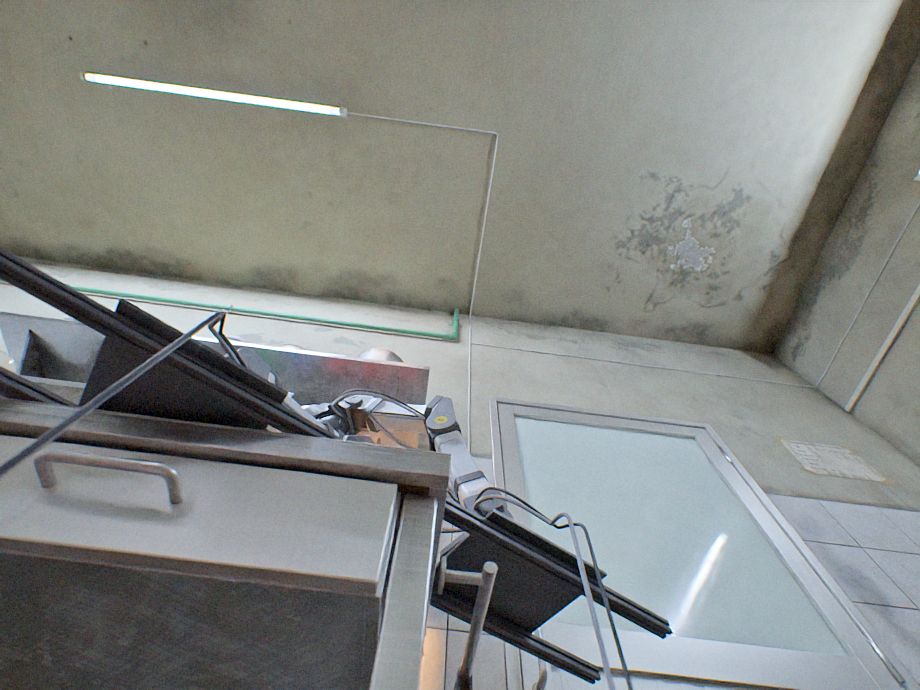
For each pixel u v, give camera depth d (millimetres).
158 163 2390
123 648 446
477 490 793
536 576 652
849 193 2323
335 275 2618
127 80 2173
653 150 2271
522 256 2528
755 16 2022
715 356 2583
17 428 496
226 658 446
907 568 1321
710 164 2289
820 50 2067
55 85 2249
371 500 474
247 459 502
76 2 2097
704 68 2114
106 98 2266
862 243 2212
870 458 1825
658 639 1037
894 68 2085
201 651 443
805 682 991
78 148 2373
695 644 1038
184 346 512
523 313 2675
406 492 527
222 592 403
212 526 422
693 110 2189
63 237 2584
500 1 2034
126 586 405
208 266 2625
